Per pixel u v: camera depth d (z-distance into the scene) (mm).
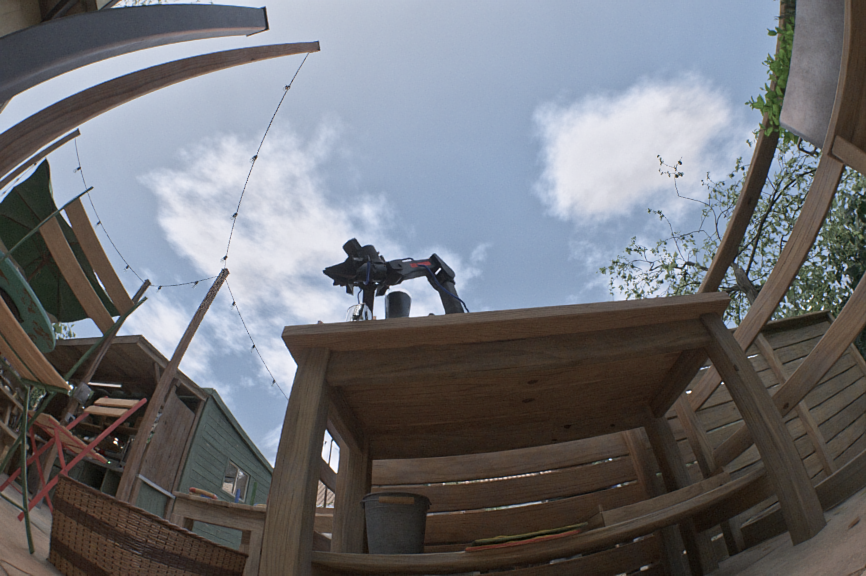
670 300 870
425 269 1165
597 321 874
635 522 584
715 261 1033
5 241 1557
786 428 561
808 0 193
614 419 1224
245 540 1231
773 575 304
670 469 1018
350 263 899
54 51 165
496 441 1207
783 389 743
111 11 242
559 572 978
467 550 584
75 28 184
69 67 228
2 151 176
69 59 205
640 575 903
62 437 792
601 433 1199
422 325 851
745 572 451
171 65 592
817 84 287
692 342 840
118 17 266
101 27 239
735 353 762
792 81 350
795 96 358
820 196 543
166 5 375
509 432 1231
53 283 2257
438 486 1278
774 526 650
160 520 441
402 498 774
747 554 651
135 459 1532
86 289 612
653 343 846
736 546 778
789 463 493
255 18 758
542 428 1231
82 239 568
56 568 248
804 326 1698
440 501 1230
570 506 1168
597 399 1177
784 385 740
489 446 1194
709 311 886
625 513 651
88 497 380
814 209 577
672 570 853
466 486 1272
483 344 886
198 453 3528
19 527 291
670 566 867
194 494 936
